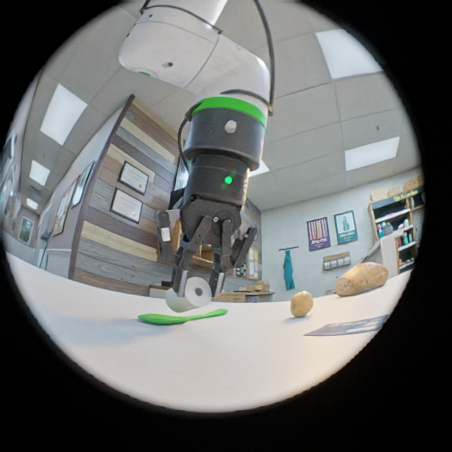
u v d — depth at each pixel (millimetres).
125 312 245
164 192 1966
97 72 1450
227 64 204
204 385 56
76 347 60
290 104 1822
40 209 5491
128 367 62
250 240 259
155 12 141
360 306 204
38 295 123
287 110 1903
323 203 3423
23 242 5071
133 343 107
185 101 1914
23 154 2490
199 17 158
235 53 201
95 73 1455
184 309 235
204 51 186
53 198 3313
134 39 157
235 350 119
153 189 1848
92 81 1539
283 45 1216
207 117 214
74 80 1457
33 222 5891
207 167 217
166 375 63
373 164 2418
